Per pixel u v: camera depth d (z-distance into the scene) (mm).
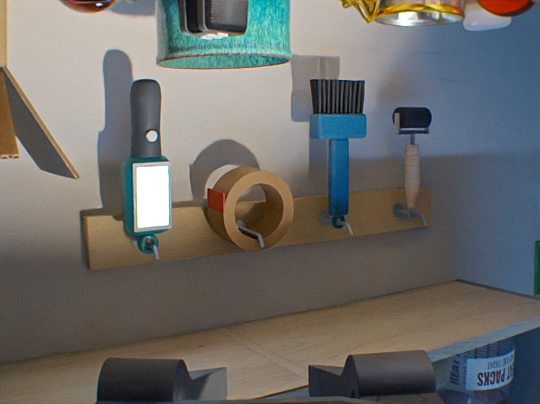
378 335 900
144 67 877
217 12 564
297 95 1005
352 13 1047
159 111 808
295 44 996
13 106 563
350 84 964
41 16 798
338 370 195
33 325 824
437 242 1182
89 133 845
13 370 774
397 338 883
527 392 1059
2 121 432
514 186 1286
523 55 1276
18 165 800
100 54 844
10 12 777
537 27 1297
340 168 975
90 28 833
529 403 1056
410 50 1116
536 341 1040
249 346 872
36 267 821
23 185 805
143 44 873
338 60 1039
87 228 834
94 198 856
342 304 1071
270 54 656
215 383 208
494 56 1230
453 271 1210
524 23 1274
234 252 947
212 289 955
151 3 873
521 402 1071
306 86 1012
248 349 859
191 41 641
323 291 1058
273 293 1009
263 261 996
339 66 1041
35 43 798
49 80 812
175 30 650
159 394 155
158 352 851
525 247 1320
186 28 575
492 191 1251
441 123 1165
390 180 1112
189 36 641
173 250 898
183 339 906
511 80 1260
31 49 796
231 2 574
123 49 859
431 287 1160
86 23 830
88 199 851
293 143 1007
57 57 814
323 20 1019
